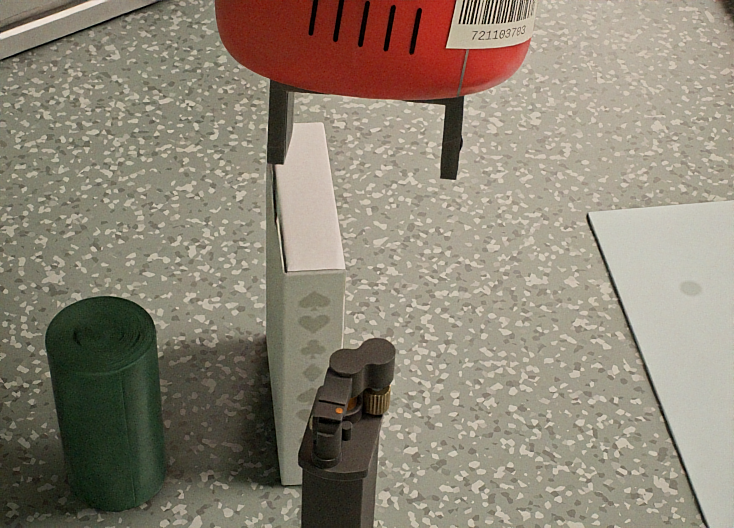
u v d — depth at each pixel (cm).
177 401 57.2
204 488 54.6
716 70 71.7
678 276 62.3
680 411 57.5
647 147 67.9
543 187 65.9
